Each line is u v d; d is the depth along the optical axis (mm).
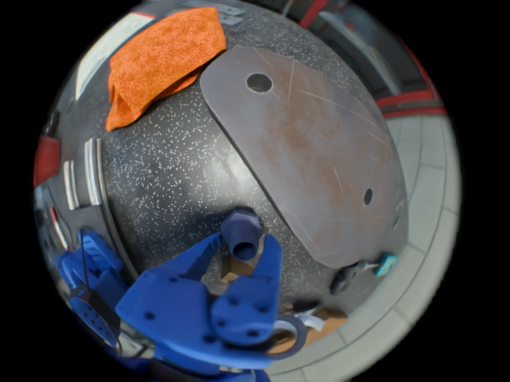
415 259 155
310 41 95
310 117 93
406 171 358
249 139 93
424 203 205
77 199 96
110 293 55
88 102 73
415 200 262
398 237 190
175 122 107
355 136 100
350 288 190
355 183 109
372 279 206
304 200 106
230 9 69
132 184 112
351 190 110
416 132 302
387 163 111
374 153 106
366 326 157
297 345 97
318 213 110
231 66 80
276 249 86
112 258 90
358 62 714
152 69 62
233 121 89
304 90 88
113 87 58
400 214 172
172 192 119
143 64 54
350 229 119
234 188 124
